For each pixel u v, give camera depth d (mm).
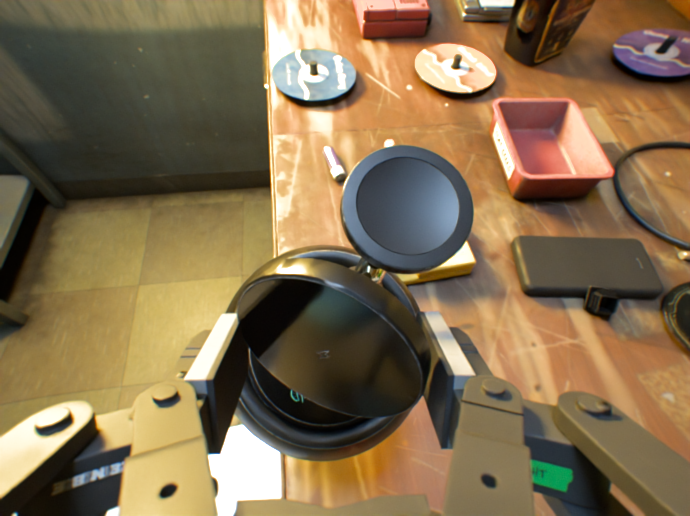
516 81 613
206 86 1113
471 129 550
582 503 85
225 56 1050
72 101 1105
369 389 116
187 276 1260
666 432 350
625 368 377
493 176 504
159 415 82
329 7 709
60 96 1090
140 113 1158
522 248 427
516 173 463
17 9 935
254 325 119
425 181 124
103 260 1280
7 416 1035
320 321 106
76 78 1054
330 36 660
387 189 122
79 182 1342
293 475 320
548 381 368
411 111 566
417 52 645
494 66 632
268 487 378
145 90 1101
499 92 596
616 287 405
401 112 564
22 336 1141
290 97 573
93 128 1180
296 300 104
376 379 112
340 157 513
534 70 630
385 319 95
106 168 1309
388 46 651
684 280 432
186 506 57
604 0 745
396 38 664
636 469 71
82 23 954
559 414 85
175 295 1223
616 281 409
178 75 1077
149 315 1186
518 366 374
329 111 560
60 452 75
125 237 1329
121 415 89
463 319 397
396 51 644
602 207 483
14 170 1278
